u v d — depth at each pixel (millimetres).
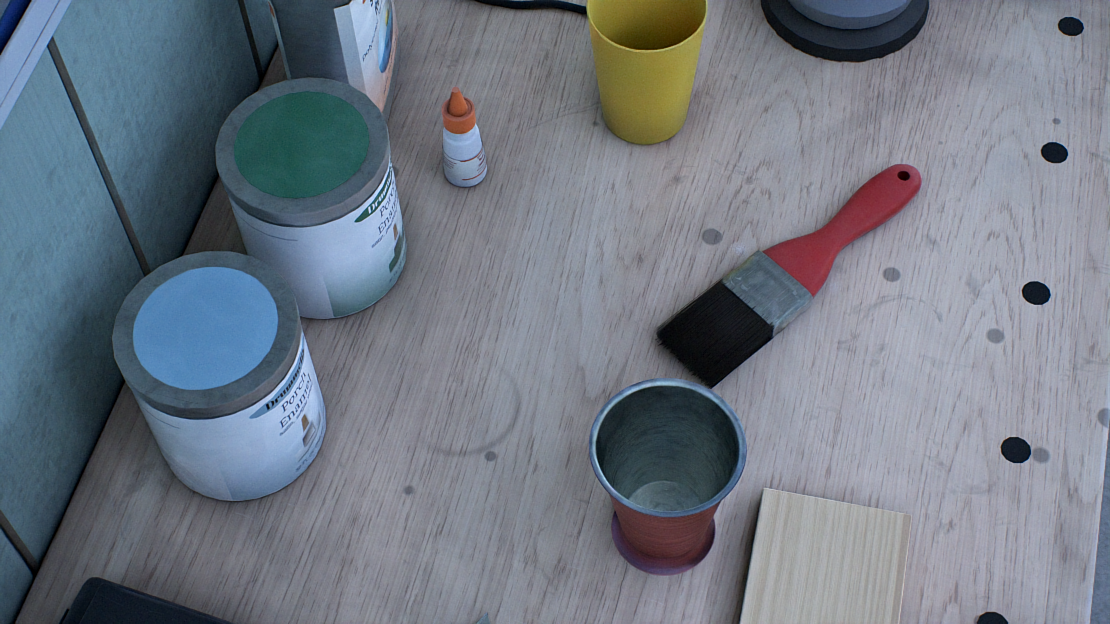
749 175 1174
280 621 1007
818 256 1118
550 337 1108
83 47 963
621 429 979
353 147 1043
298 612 1009
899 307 1112
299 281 1082
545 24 1256
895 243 1139
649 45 1193
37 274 963
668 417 987
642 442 1001
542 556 1024
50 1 667
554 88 1222
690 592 1008
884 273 1126
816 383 1083
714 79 1222
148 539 1039
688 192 1168
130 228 1077
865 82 1216
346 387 1093
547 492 1047
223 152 1044
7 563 999
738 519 1033
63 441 1041
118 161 1038
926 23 1244
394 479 1055
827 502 1016
